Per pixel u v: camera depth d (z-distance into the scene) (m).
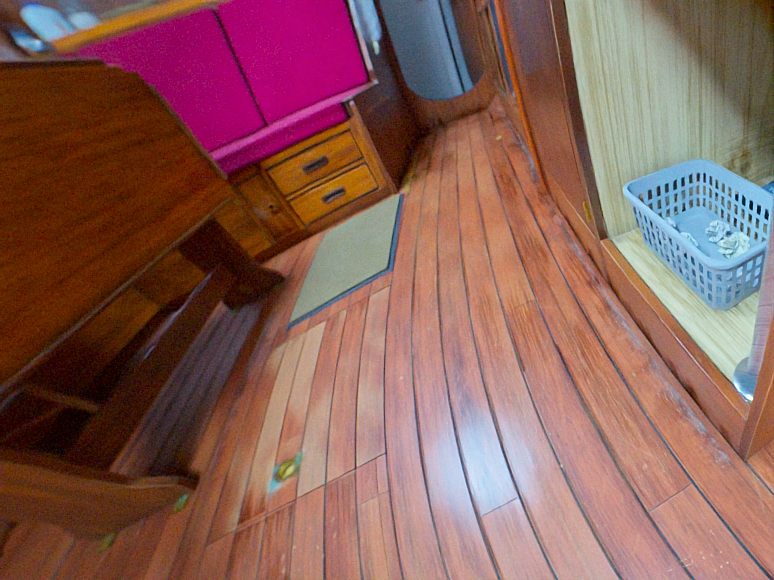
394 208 0.932
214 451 0.283
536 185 0.992
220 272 0.476
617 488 0.392
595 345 0.563
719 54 0.493
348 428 0.390
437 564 0.279
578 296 0.646
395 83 1.317
